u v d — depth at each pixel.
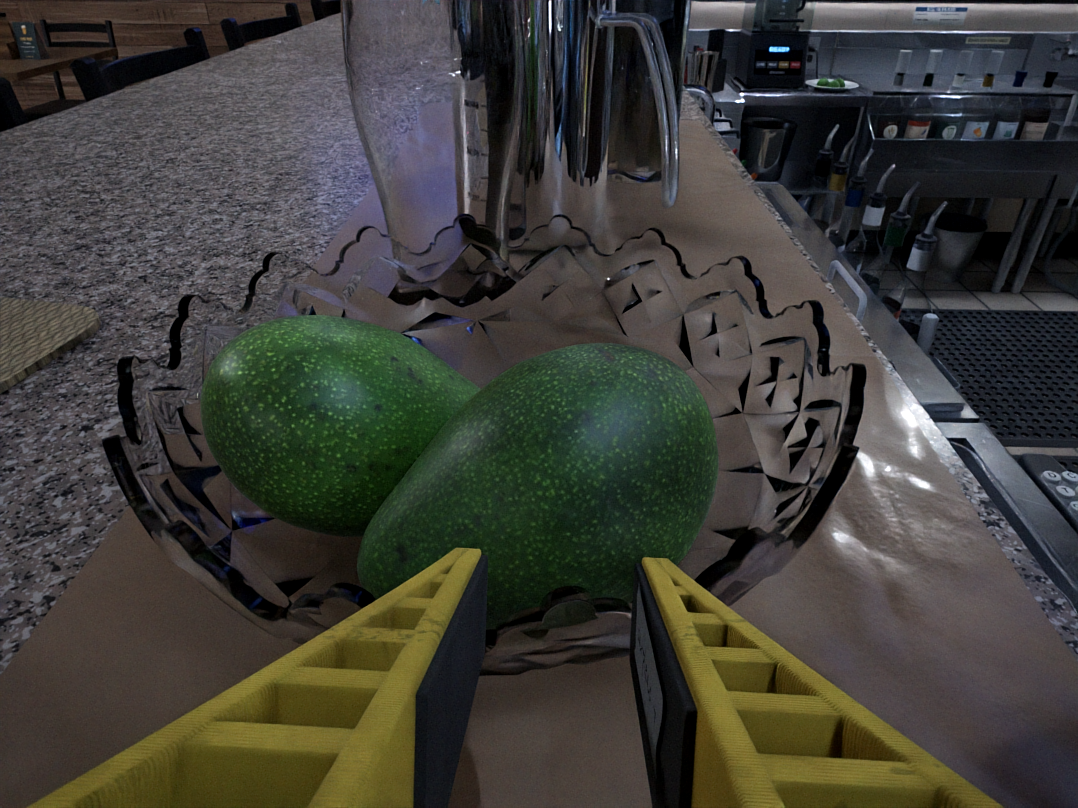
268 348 0.189
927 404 0.848
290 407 0.182
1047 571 0.661
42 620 0.210
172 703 0.188
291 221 0.503
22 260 0.442
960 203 3.176
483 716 0.183
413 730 0.058
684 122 0.764
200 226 0.494
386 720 0.052
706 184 0.576
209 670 0.196
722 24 2.818
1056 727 0.183
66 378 0.326
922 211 3.201
